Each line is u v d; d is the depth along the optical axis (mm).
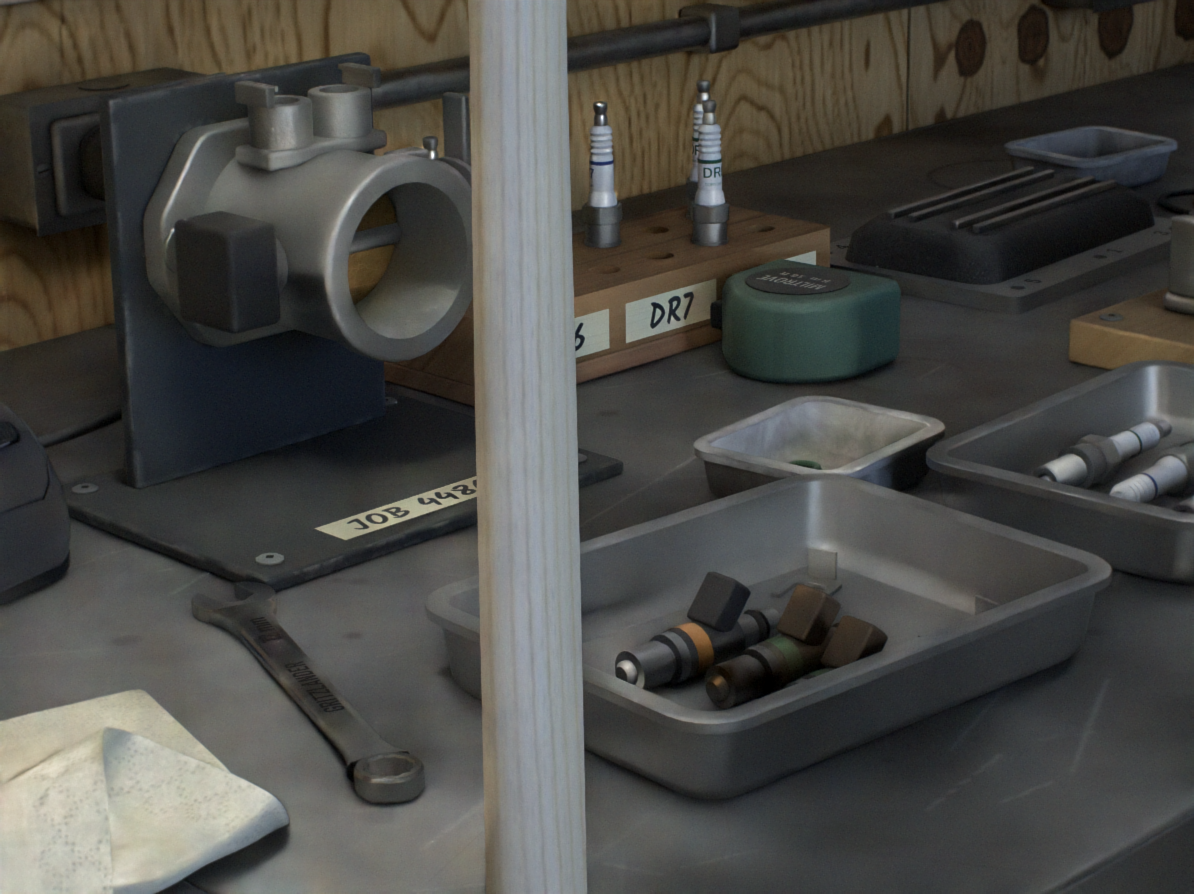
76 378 1129
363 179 902
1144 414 1023
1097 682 802
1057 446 981
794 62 1518
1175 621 847
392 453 1005
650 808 726
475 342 607
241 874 693
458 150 973
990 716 779
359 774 733
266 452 1009
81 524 953
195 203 944
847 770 746
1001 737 765
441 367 1085
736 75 1486
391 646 839
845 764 750
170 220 938
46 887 645
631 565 846
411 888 684
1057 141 1469
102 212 1150
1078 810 719
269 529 927
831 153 1536
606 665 811
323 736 775
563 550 620
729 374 1117
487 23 579
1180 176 1462
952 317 1195
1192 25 1802
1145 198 1319
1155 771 742
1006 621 775
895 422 987
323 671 821
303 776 749
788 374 1094
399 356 928
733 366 1110
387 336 924
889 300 1111
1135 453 975
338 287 902
